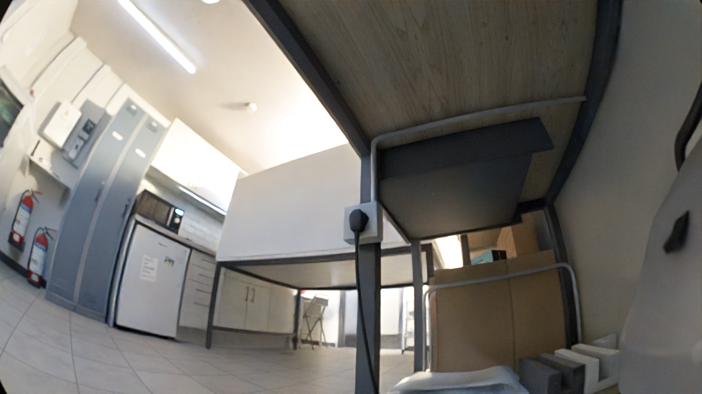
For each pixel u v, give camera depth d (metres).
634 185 0.307
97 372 0.334
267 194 1.965
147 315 1.246
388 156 0.661
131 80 1.572
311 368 1.573
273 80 1.881
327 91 0.460
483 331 0.601
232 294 2.123
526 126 0.513
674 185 0.062
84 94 1.100
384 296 3.411
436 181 0.649
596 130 0.440
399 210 0.811
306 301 3.735
